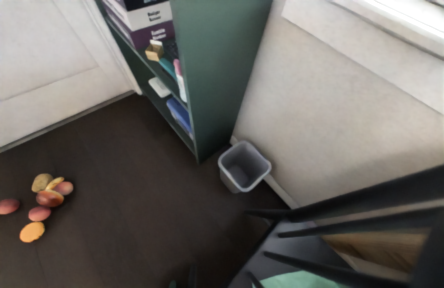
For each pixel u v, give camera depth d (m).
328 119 0.420
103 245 0.719
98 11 0.682
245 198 0.867
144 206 0.806
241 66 0.461
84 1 0.658
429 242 0.085
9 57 0.664
